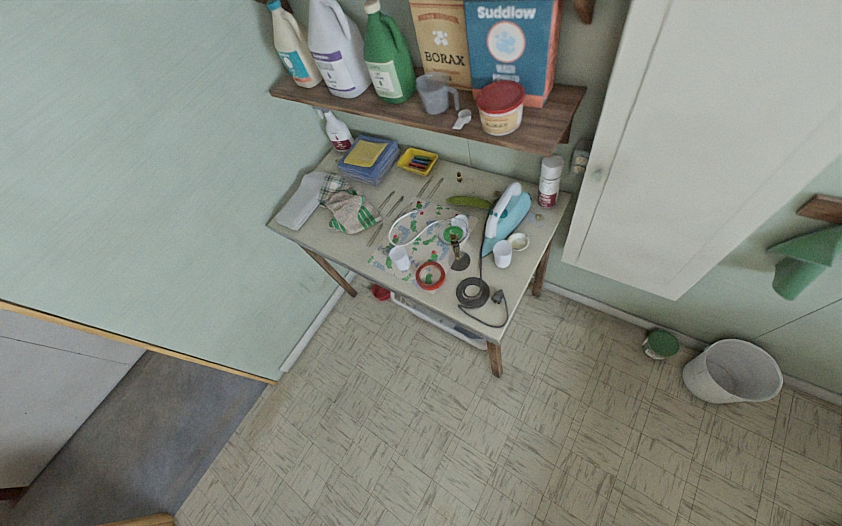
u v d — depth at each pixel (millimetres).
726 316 1316
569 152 1075
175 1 1011
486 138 875
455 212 1291
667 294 1149
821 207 796
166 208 1198
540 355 1765
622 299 1613
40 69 845
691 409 1496
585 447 1526
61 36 854
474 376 1797
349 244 1348
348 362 2018
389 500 1618
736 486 1341
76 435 2255
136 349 2388
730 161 685
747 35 520
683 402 1516
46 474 2165
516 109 802
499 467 1571
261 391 2069
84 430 2257
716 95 606
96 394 2279
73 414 2207
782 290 944
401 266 1233
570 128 990
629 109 710
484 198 1290
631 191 876
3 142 839
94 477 2070
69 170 956
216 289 1482
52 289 1021
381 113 1041
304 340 2110
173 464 1982
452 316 1089
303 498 1717
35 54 830
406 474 1653
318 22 955
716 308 1309
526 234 1167
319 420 1891
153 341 1335
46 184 928
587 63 828
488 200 1281
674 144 717
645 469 1436
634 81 661
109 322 1181
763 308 1179
